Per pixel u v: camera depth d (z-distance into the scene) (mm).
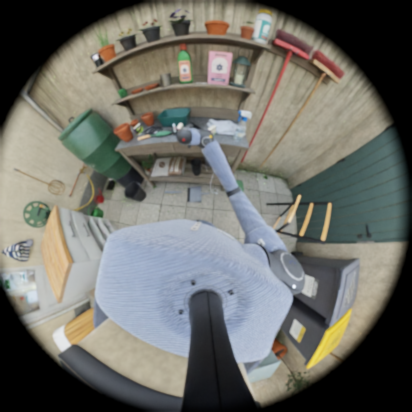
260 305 67
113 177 1009
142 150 684
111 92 373
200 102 596
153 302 71
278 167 1241
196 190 1402
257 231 285
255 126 736
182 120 578
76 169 845
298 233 1105
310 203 669
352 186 340
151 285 78
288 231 1193
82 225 622
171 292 83
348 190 390
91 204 1226
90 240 596
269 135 785
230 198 584
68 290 257
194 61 271
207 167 1266
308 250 862
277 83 272
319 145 599
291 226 1213
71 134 322
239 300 79
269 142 873
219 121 656
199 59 256
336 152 466
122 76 281
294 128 587
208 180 1206
